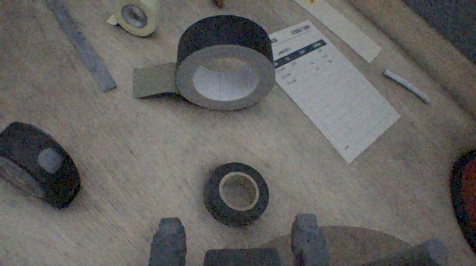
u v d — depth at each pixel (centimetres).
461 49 54.9
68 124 34.3
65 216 29.9
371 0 59.2
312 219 24.0
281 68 47.4
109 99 37.2
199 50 32.5
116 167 33.7
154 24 40.5
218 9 49.9
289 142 41.7
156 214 32.6
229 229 34.1
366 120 47.6
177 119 38.5
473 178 44.7
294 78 47.2
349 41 55.8
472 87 55.0
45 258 27.7
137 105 37.9
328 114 45.8
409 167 46.0
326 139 43.7
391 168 44.8
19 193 29.6
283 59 48.5
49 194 27.2
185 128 38.3
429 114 53.4
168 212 33.1
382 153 45.6
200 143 37.9
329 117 45.6
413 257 23.0
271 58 34.9
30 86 35.0
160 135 36.9
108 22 42.3
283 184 38.5
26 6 39.9
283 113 43.6
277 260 13.8
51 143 26.2
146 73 39.7
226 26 33.2
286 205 37.3
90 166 32.9
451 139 52.1
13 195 29.3
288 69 47.8
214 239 33.2
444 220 43.3
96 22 41.9
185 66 34.3
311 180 39.9
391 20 58.7
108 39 41.1
